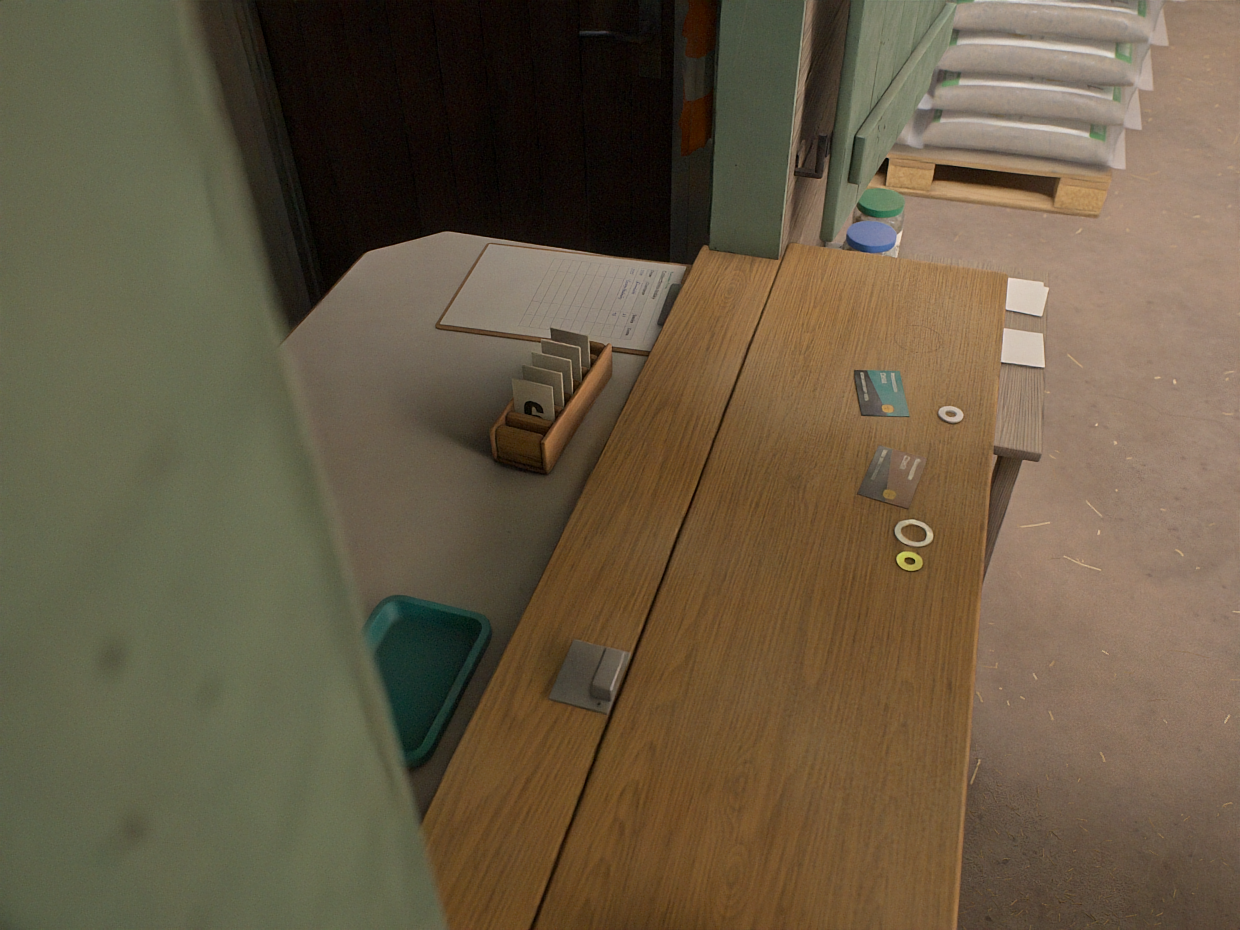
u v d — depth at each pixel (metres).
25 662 0.146
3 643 0.115
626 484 1.129
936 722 0.906
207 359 0.149
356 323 1.431
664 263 1.526
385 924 0.315
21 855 0.149
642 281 1.490
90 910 0.167
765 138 1.345
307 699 0.241
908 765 0.876
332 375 1.346
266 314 0.203
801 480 1.129
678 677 0.943
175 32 0.166
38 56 0.111
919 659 0.954
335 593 0.251
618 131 2.088
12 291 0.111
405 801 0.322
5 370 0.111
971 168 3.673
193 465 0.183
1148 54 4.354
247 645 0.209
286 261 2.501
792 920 0.783
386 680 0.993
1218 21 4.590
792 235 1.547
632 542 1.066
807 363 1.281
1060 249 3.276
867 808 0.848
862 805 0.850
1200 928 1.741
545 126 2.130
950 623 0.984
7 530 0.113
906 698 0.924
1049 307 3.047
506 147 2.188
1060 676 2.105
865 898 0.794
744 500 1.108
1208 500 2.462
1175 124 3.885
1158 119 3.918
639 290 1.473
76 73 0.117
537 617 0.996
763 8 1.243
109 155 0.124
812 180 1.659
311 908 0.256
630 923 0.783
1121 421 2.672
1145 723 2.024
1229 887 1.791
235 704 0.207
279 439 0.214
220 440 0.191
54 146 0.115
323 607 0.244
